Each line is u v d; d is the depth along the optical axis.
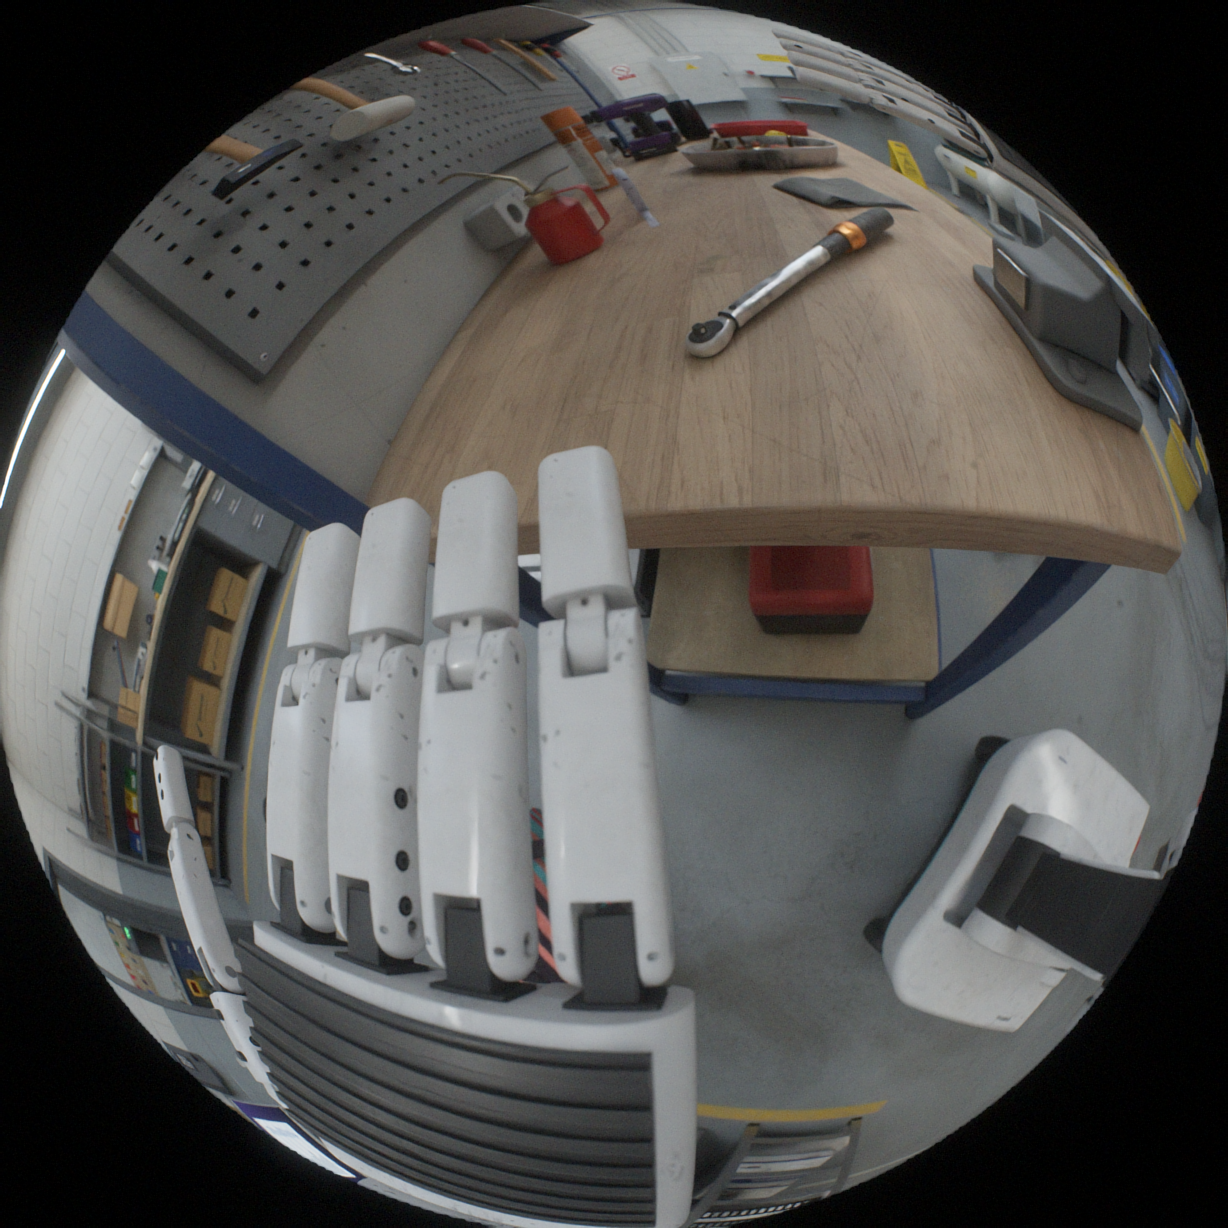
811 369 0.204
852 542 0.199
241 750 2.125
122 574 1.509
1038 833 0.292
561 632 0.065
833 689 0.743
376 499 0.348
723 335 0.226
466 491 0.077
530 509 0.252
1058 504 0.118
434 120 0.240
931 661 0.655
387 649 0.073
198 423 0.175
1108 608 0.561
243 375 0.215
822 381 0.199
